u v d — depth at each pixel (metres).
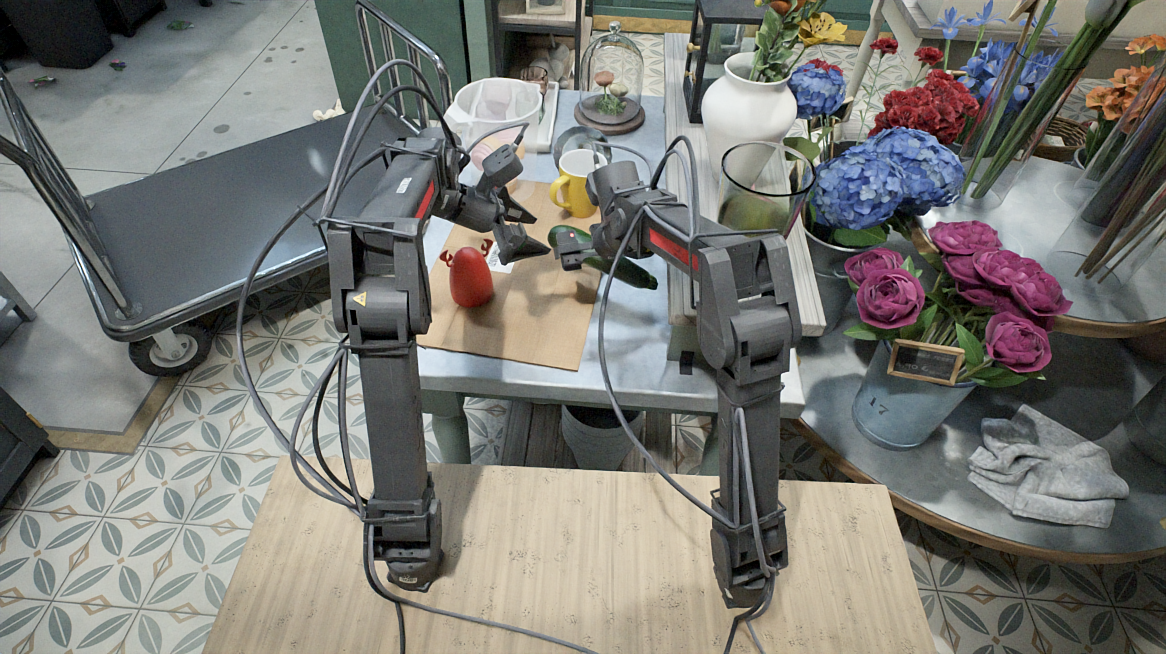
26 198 2.449
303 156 2.174
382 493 0.735
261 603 0.805
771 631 0.798
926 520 1.378
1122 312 1.285
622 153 1.437
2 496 1.553
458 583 0.827
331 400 1.870
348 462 0.699
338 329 0.657
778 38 0.908
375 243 0.647
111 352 1.968
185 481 1.689
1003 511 1.364
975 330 1.285
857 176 1.165
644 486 0.925
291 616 0.795
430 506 0.767
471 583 0.827
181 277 1.776
